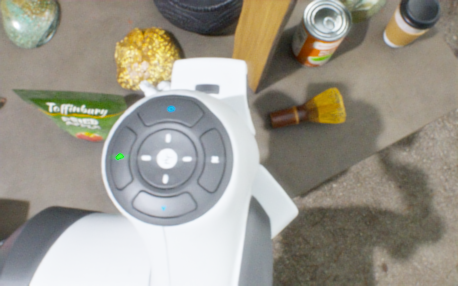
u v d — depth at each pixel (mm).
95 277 266
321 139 762
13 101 745
